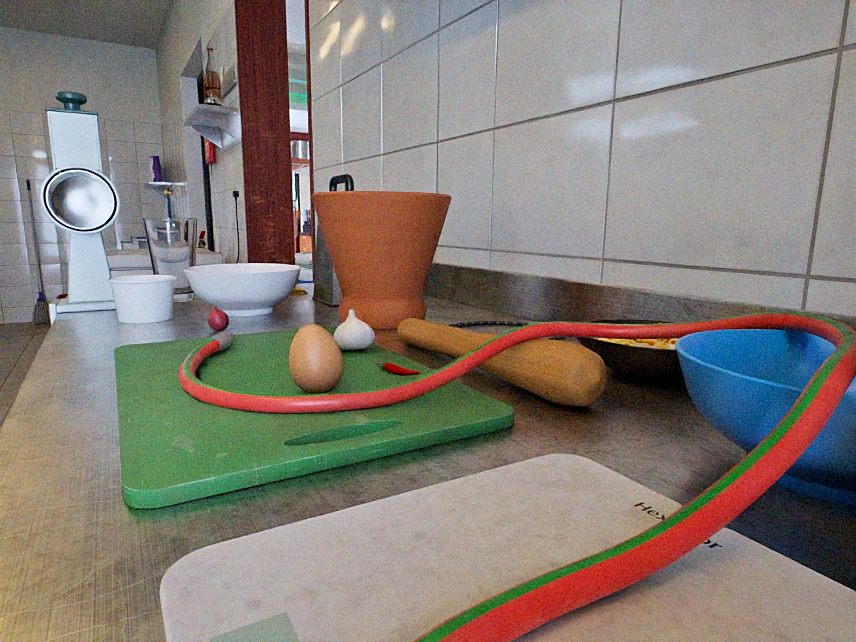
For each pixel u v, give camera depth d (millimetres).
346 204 693
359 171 1383
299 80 8083
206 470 301
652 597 192
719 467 336
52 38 4987
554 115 780
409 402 417
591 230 737
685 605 188
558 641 171
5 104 4900
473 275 954
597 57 702
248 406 387
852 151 473
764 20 526
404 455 349
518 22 825
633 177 671
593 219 732
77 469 324
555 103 773
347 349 567
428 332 601
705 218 595
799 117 507
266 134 2498
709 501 206
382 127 1253
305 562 210
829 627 179
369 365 523
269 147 2514
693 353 376
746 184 554
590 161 728
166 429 359
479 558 213
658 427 401
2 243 5059
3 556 240
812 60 494
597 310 716
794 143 512
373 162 1307
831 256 494
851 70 469
